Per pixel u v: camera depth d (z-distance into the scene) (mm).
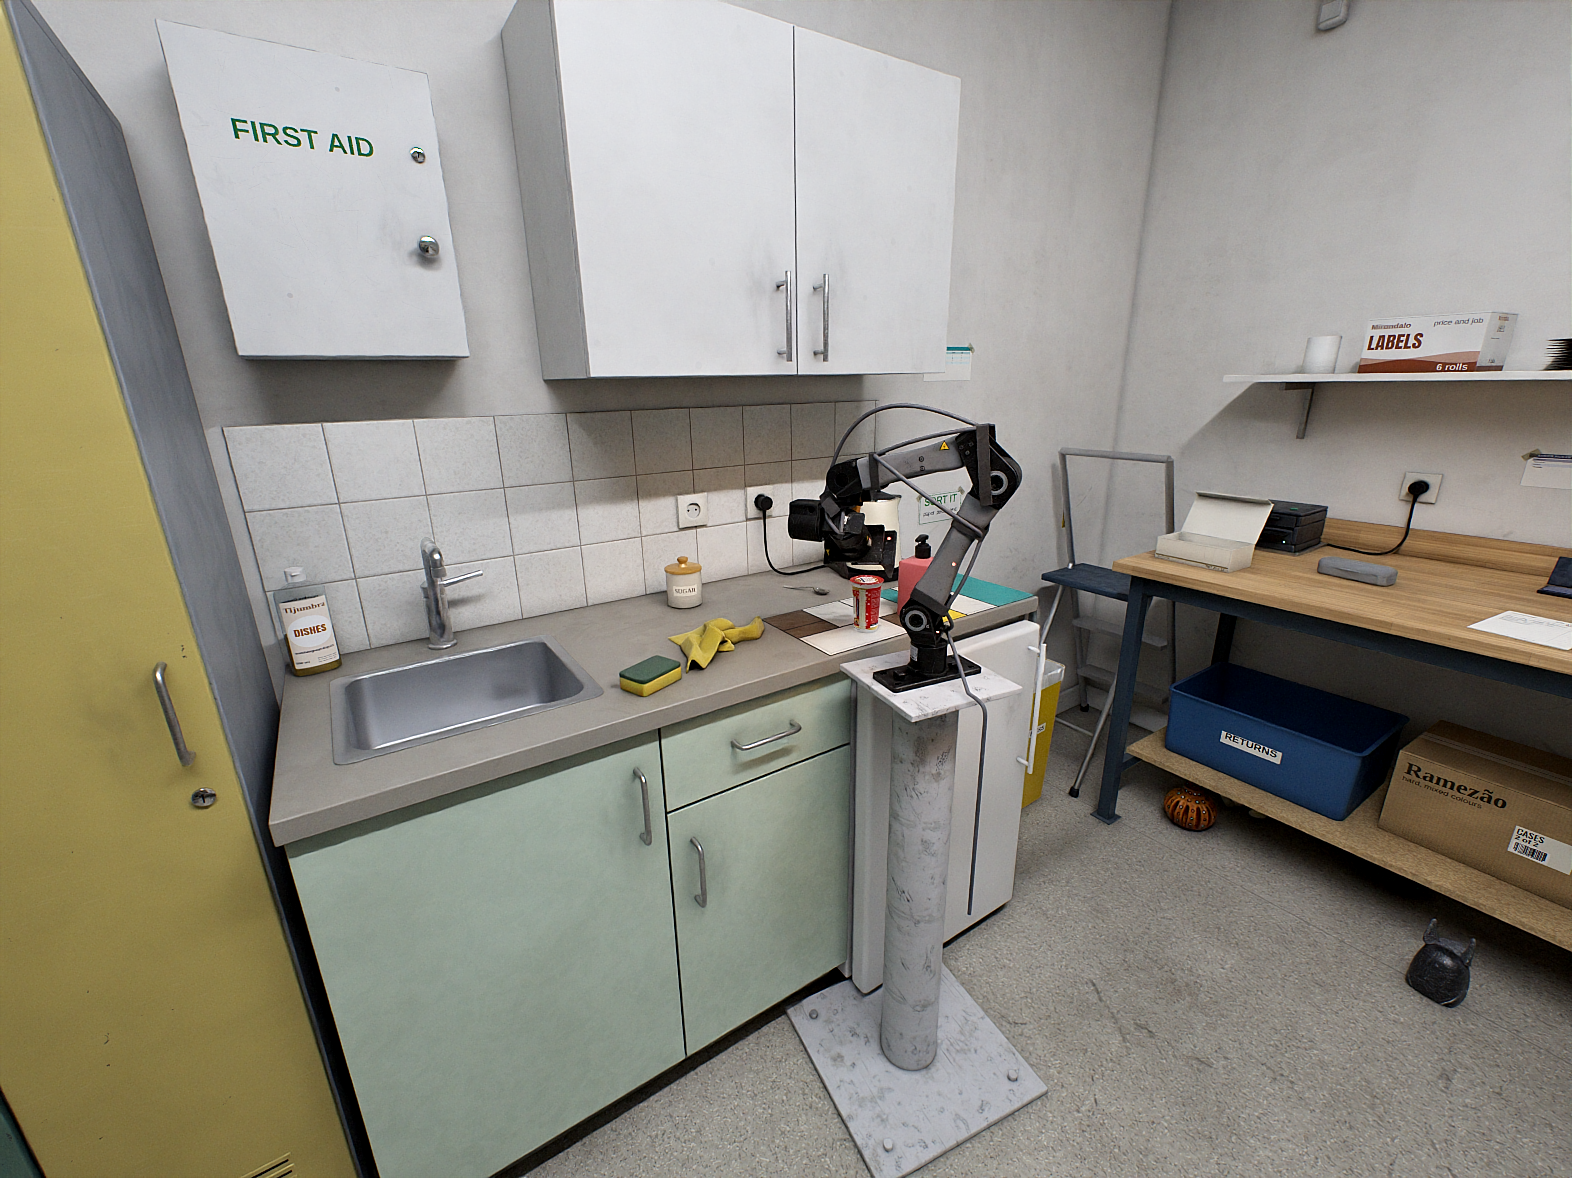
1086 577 2437
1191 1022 1521
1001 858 1746
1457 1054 1439
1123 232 2399
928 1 1734
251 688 1070
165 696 775
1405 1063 1423
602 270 1155
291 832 839
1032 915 1831
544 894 1082
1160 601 2648
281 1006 959
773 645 1348
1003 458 1050
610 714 1079
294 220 1045
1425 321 1716
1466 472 1867
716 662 1272
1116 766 2152
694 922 1277
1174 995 1588
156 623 781
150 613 776
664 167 1171
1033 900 1883
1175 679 2486
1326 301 2053
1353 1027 1503
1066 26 2016
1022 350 2253
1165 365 2473
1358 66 1899
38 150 648
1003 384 2241
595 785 1086
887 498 1716
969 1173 1240
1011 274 2138
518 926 1070
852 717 1397
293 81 1006
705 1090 1394
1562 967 1643
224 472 1180
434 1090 1057
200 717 825
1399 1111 1331
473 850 998
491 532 1444
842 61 1309
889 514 1727
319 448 1241
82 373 700
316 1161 1042
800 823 1374
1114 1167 1246
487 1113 1122
